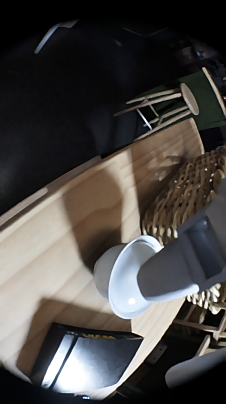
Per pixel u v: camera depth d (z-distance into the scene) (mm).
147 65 2000
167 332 1128
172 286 57
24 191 900
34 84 901
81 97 1174
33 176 939
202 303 256
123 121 1483
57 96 1033
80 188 208
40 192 648
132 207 268
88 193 215
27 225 162
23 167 896
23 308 147
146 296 68
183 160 415
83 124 1185
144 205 288
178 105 1367
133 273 161
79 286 198
